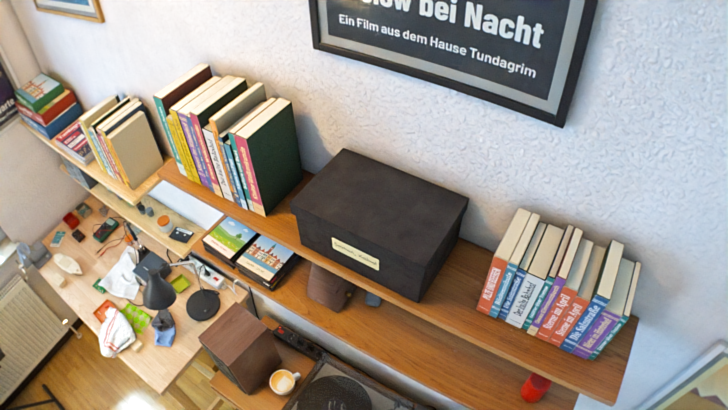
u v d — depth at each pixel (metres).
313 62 0.934
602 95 0.635
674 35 0.505
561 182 0.789
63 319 2.684
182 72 1.228
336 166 1.006
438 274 0.980
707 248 0.675
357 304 1.325
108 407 2.448
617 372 0.800
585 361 0.824
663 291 0.796
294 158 1.110
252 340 1.712
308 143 1.128
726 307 0.717
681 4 0.473
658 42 0.526
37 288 2.417
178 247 1.864
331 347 2.021
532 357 0.840
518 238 0.804
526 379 1.146
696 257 0.701
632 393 1.056
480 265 0.991
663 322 0.844
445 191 0.947
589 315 0.739
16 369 2.310
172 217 1.978
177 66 1.222
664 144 0.618
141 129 1.452
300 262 1.430
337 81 0.934
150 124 1.511
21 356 2.326
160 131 1.557
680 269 0.739
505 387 1.136
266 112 0.983
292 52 0.946
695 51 0.499
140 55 1.296
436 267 0.938
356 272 0.986
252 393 1.899
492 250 1.015
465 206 0.931
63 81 1.843
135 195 1.512
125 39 1.284
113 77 1.502
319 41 0.867
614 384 0.784
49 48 1.705
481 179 0.896
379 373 1.918
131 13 1.172
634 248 0.779
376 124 0.957
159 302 1.597
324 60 0.914
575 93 0.662
